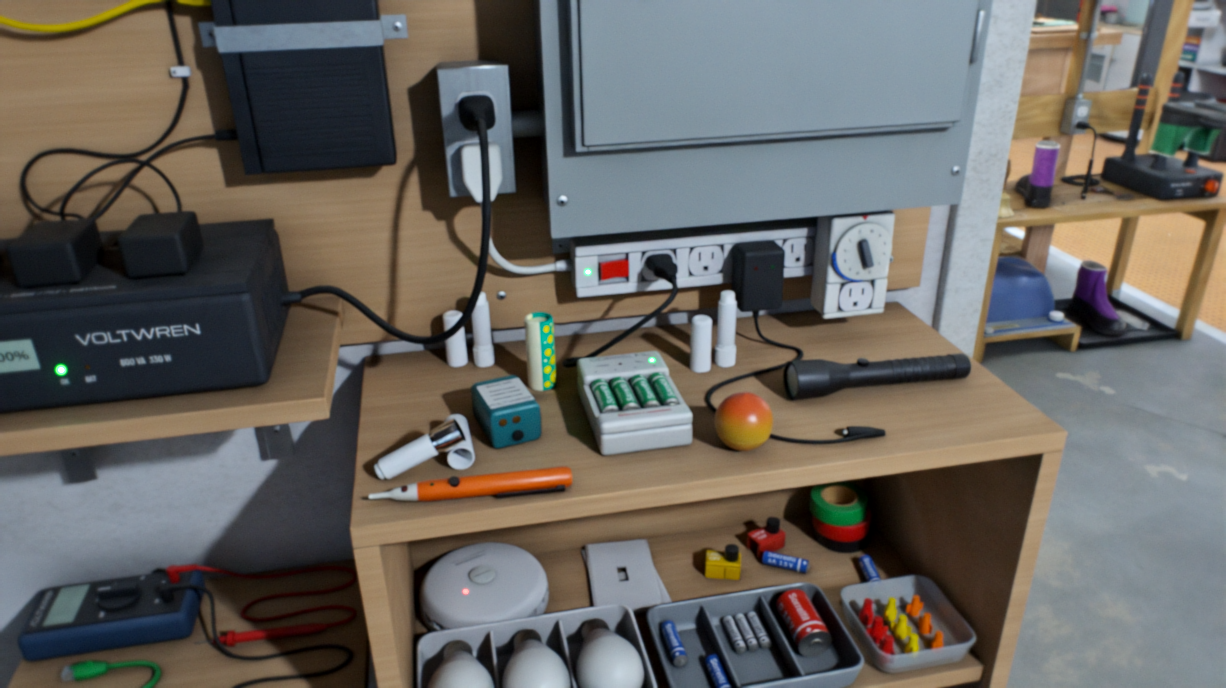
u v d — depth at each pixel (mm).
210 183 755
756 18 675
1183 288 3236
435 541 963
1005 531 783
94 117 716
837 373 760
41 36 685
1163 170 2699
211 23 703
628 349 866
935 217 931
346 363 869
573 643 868
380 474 666
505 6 742
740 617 881
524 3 744
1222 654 1664
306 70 693
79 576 910
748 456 692
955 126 770
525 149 796
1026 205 2653
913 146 770
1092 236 3764
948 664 839
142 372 629
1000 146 896
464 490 642
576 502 648
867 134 757
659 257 818
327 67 696
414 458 665
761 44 684
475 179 730
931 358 785
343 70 700
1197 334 2902
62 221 650
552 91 689
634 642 842
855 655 820
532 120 753
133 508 889
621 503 657
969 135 776
